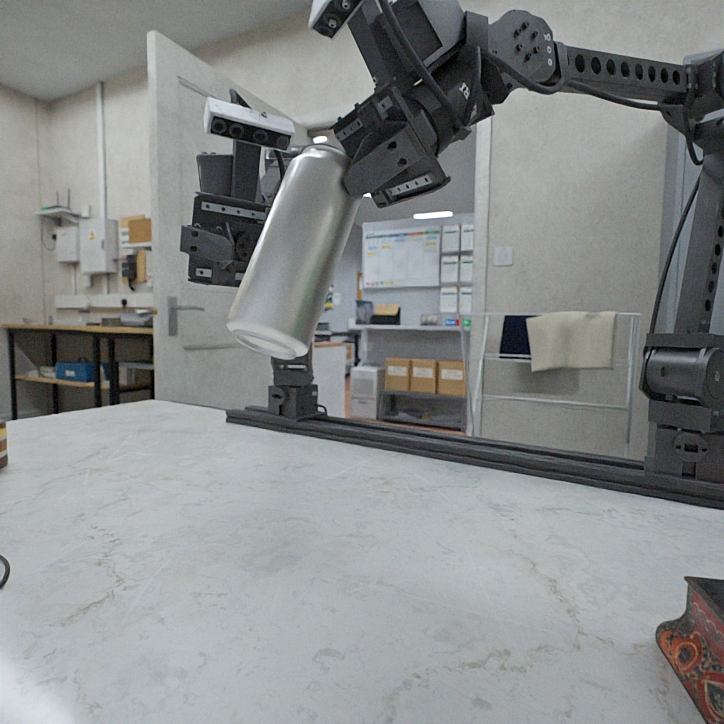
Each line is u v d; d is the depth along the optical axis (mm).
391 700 315
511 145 2177
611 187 2000
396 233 4590
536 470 778
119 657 351
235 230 481
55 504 637
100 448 914
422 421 4266
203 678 332
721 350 644
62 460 834
